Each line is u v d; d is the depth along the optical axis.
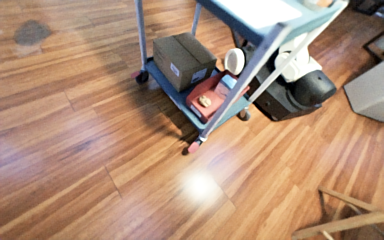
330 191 0.768
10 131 0.722
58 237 0.564
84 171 0.690
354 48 1.932
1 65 0.898
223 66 1.267
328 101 1.273
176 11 1.611
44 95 0.848
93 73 0.988
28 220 0.573
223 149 0.871
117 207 0.643
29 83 0.870
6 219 0.564
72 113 0.822
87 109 0.850
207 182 0.761
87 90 0.914
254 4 0.369
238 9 0.336
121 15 1.390
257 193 0.776
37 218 0.581
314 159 0.946
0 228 0.549
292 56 0.585
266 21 0.329
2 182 0.618
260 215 0.725
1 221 0.559
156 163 0.765
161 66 0.841
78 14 1.284
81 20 1.250
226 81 0.764
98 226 0.600
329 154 0.987
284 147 0.953
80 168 0.693
